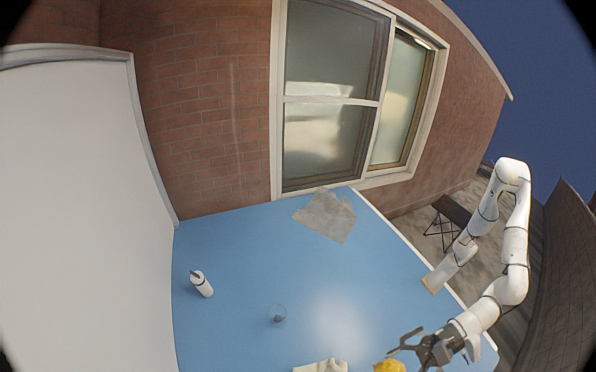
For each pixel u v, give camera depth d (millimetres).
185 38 549
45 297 90
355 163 1510
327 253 939
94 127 311
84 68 207
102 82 312
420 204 2473
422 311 659
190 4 449
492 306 211
